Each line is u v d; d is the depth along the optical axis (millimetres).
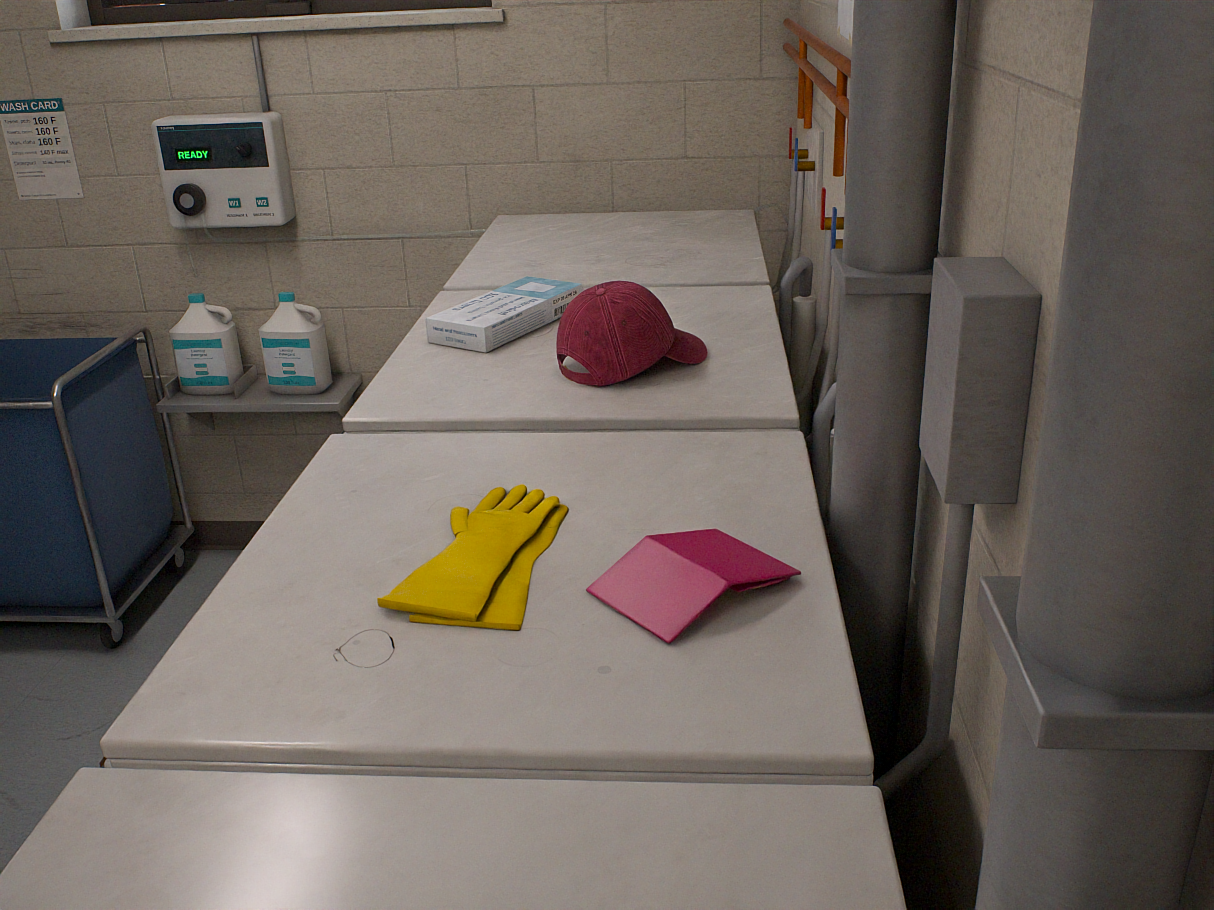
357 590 1187
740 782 930
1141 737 483
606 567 1212
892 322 1164
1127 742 485
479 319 1912
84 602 3053
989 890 593
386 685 1028
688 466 1442
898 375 1188
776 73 2919
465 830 852
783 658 1043
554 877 804
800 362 2388
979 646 1048
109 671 3026
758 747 928
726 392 1679
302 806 883
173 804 890
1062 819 531
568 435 1551
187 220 3102
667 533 1213
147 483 3255
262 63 3008
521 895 790
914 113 1078
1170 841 524
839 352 1228
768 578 1133
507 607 1138
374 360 3340
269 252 3226
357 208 3153
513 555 1240
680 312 2061
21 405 2777
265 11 3110
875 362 1186
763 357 1816
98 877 819
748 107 2960
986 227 1015
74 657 3095
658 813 861
